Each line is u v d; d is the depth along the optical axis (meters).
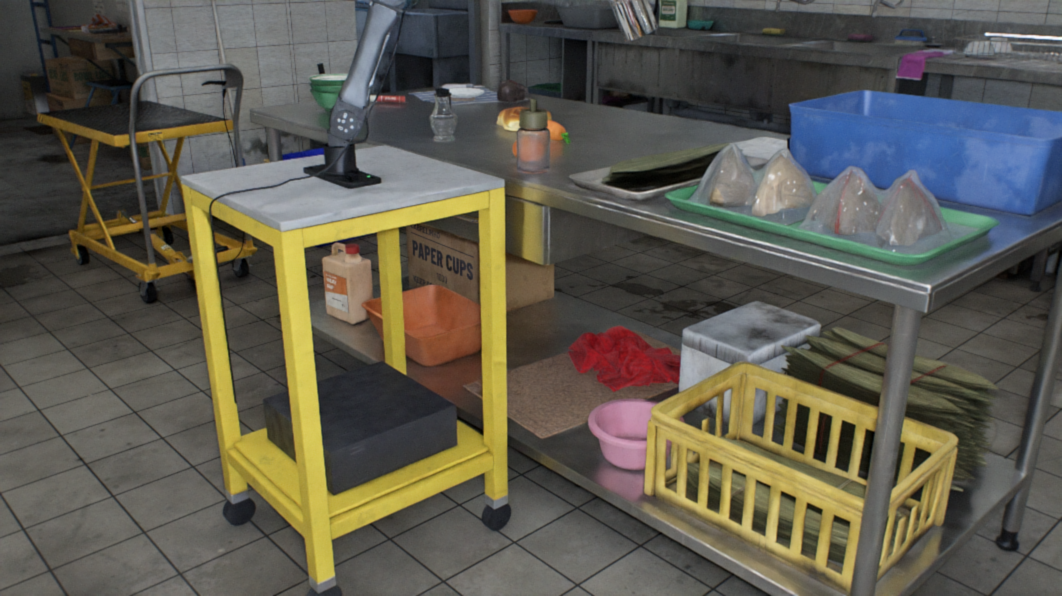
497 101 2.710
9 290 3.531
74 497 2.195
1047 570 1.942
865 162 1.721
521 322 2.715
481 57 5.522
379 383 2.059
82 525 2.088
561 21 5.502
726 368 1.952
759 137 2.134
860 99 1.999
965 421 1.832
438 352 2.395
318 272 3.736
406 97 2.786
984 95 4.092
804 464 1.859
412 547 2.013
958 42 3.679
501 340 1.900
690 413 2.181
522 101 2.715
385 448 1.865
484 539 2.041
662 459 1.789
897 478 1.900
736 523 1.696
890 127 1.663
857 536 1.509
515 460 2.358
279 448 1.981
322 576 1.760
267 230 1.544
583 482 1.924
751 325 2.178
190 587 1.885
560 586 1.890
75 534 2.055
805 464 1.858
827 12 4.547
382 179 1.779
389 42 7.271
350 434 1.841
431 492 1.892
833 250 1.363
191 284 3.599
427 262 2.883
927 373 1.930
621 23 1.754
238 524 2.082
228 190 1.695
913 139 1.639
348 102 1.713
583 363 2.376
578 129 2.289
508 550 2.003
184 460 2.355
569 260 3.887
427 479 1.892
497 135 2.212
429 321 2.687
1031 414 1.892
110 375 2.826
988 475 1.925
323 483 1.699
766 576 1.612
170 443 2.436
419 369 2.408
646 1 1.738
